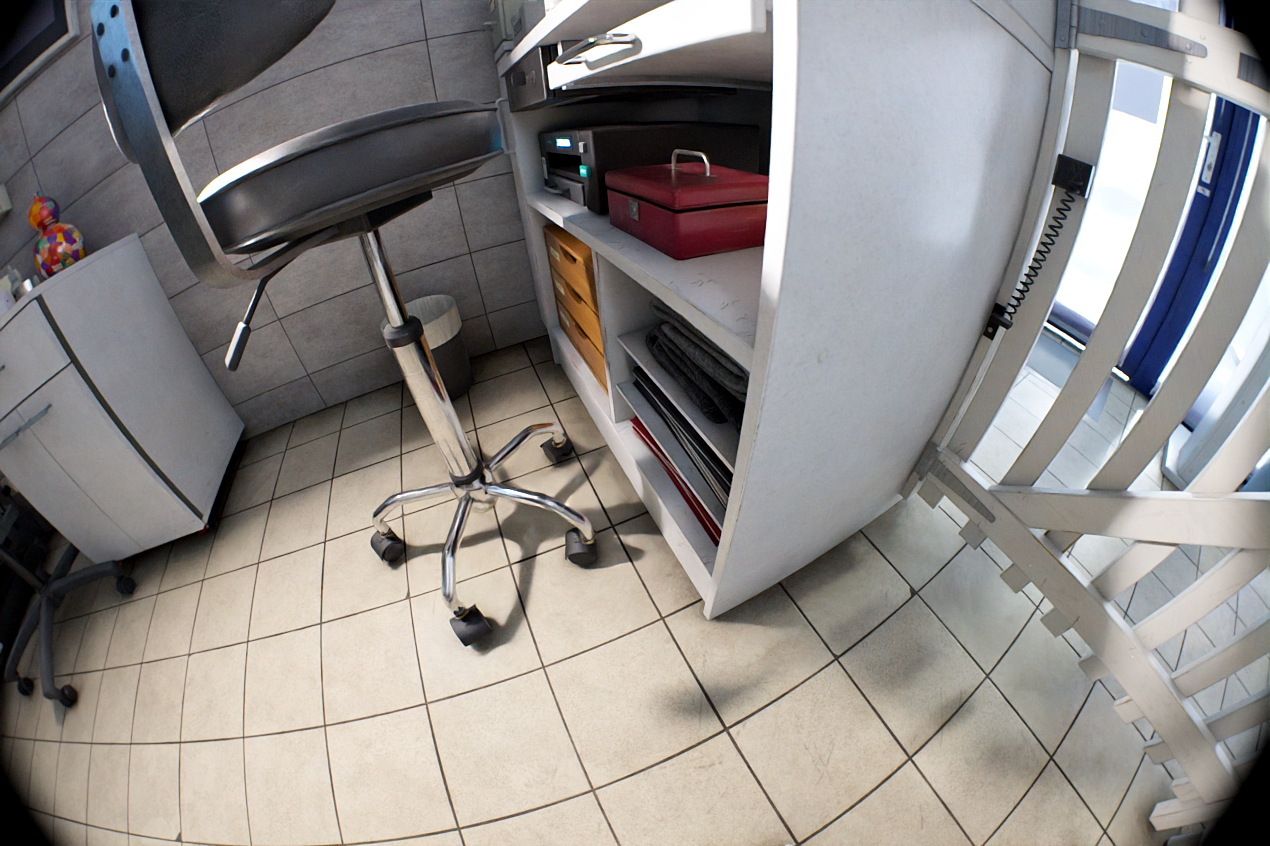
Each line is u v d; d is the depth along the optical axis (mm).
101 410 415
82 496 434
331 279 911
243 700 437
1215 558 335
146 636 472
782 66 157
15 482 287
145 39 76
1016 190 292
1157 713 165
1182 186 132
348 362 1065
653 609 617
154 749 292
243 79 133
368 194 244
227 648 508
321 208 230
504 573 681
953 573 579
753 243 454
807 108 166
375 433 1000
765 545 483
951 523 659
